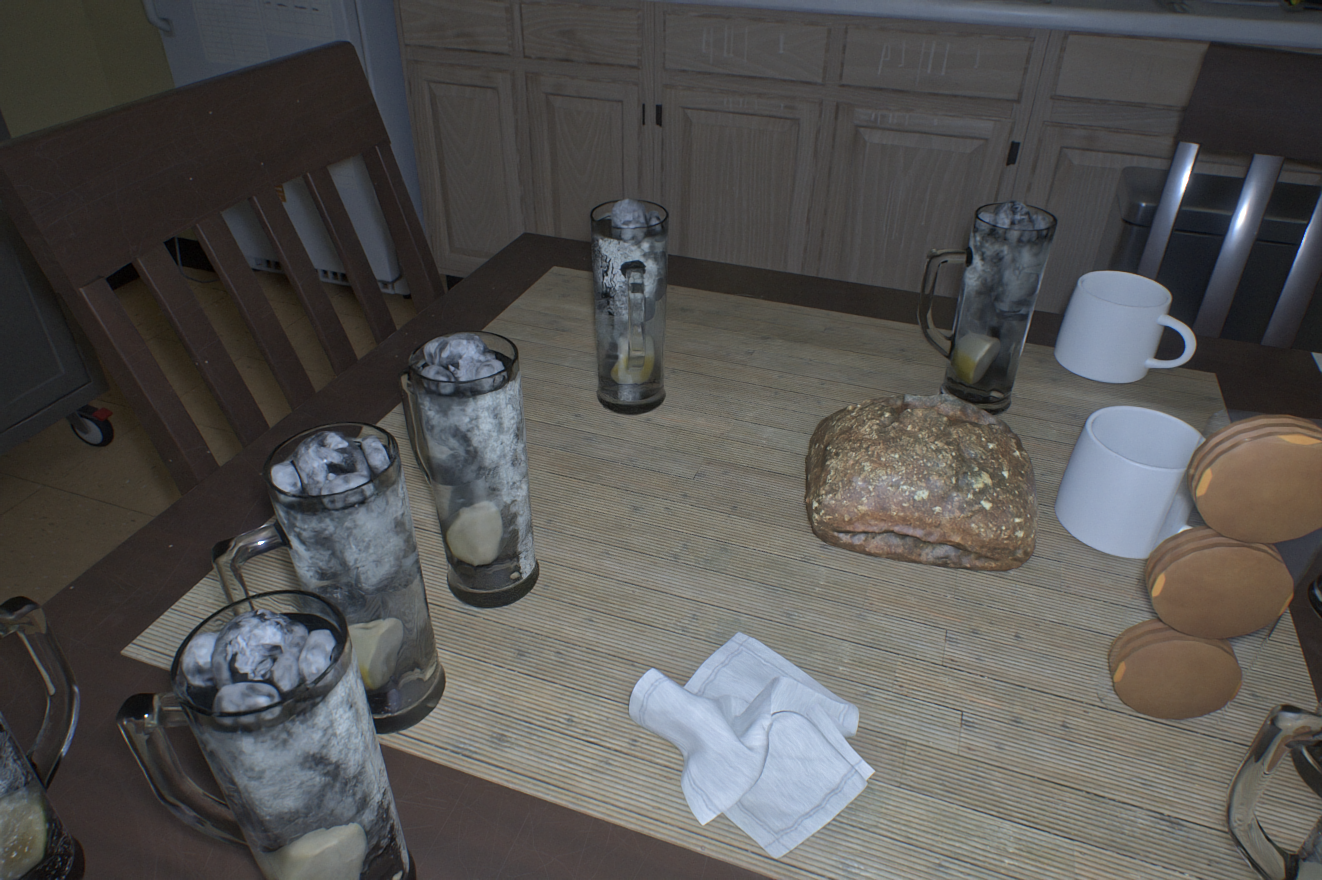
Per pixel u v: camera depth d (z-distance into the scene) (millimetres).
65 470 1979
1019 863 456
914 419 633
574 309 970
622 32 2038
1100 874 452
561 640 577
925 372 866
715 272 1061
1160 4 1780
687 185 2188
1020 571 635
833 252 2146
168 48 2404
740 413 802
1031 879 449
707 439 767
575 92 2153
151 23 2321
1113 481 622
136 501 1892
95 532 1808
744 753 469
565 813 479
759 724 482
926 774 498
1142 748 514
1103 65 1743
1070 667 563
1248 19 1644
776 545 655
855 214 2082
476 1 2116
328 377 2321
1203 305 1090
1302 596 622
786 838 459
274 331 891
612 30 2043
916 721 528
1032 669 561
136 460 2012
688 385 841
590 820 476
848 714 524
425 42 2216
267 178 888
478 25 2146
